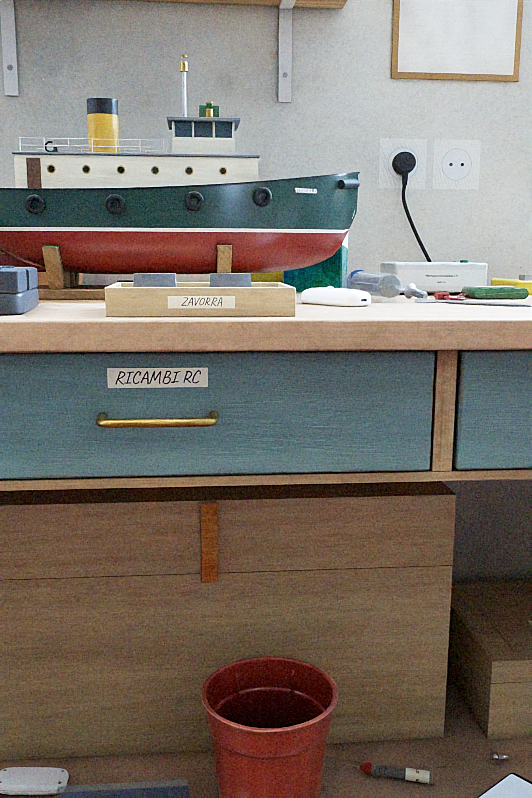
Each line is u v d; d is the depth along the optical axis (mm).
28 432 706
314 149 1256
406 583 1062
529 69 1264
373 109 1253
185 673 1056
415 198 1285
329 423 731
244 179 934
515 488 1397
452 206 1293
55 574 1013
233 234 925
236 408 720
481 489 1391
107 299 691
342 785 1011
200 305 699
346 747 1088
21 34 1184
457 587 1325
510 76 1260
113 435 714
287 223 944
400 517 1044
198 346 676
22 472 712
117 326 666
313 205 956
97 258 919
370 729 1098
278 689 1015
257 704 1015
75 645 1034
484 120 1273
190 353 707
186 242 918
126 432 714
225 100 1229
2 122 1205
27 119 1207
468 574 1419
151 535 1016
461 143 1276
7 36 1177
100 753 1066
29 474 713
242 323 676
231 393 717
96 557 1014
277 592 1047
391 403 733
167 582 1030
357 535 1043
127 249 915
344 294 835
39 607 1019
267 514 1025
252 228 929
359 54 1236
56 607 1021
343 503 1032
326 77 1237
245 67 1223
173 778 1022
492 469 763
